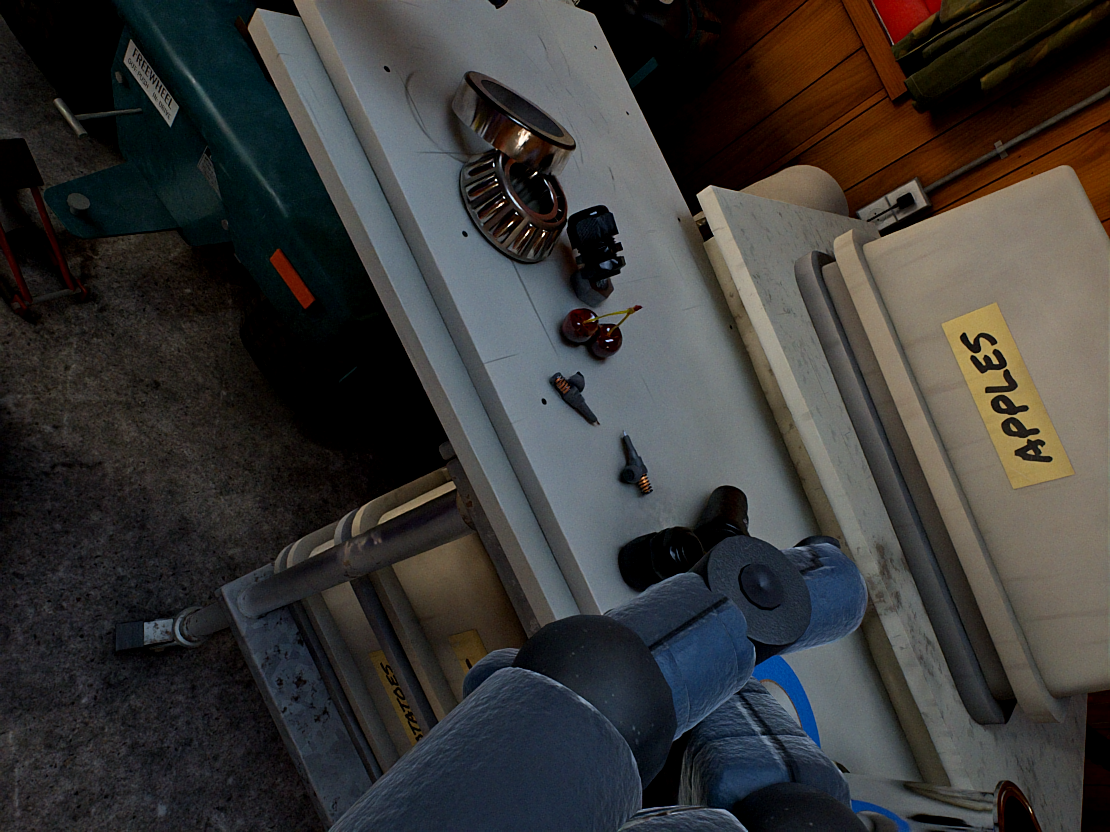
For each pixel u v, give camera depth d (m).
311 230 0.875
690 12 1.475
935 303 0.638
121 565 1.116
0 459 1.053
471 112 0.441
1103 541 0.562
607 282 0.517
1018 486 0.598
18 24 1.105
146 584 1.131
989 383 0.611
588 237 0.465
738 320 0.690
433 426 1.684
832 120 2.013
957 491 0.614
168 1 0.836
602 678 0.077
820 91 2.011
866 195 2.014
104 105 1.246
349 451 1.492
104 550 1.107
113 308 1.250
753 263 0.642
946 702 0.594
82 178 1.077
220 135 0.849
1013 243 0.597
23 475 1.066
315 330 0.942
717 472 0.562
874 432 0.661
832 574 0.101
